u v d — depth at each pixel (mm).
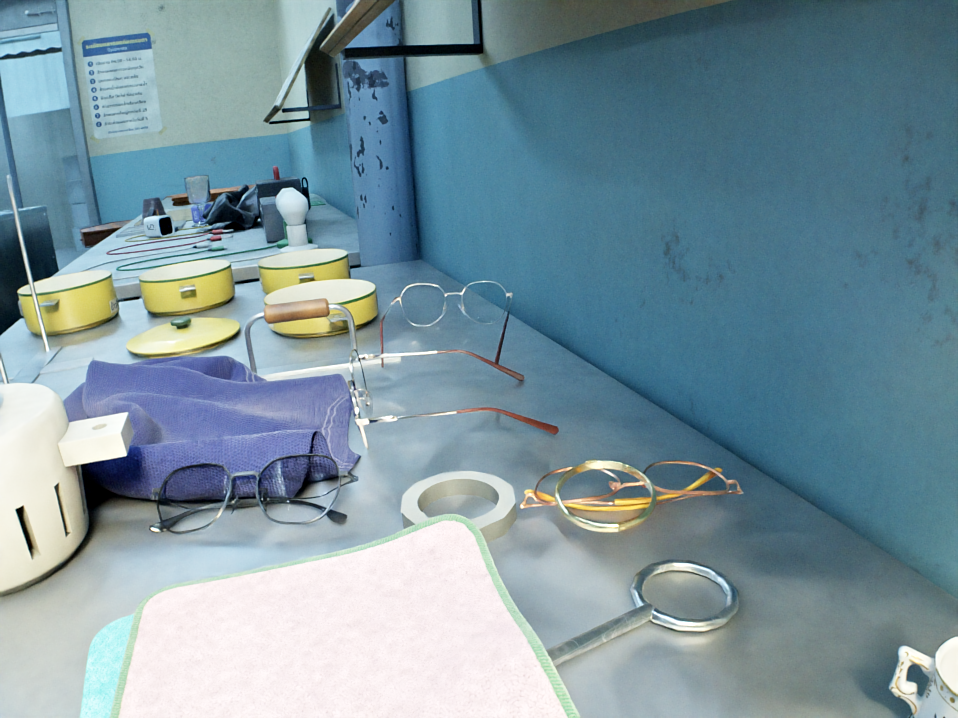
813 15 333
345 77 1112
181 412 507
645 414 516
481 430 506
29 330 864
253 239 1607
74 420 501
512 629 280
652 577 329
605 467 397
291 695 261
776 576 320
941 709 197
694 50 436
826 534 349
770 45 369
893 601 291
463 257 1021
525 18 672
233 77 3823
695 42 433
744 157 413
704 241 470
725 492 374
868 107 315
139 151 3769
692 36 435
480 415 533
